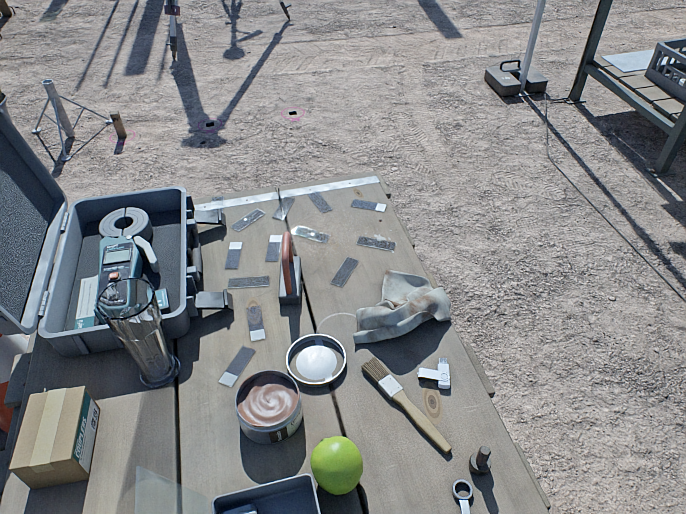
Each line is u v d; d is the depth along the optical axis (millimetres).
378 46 3064
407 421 758
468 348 897
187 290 898
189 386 804
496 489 687
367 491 687
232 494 649
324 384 798
